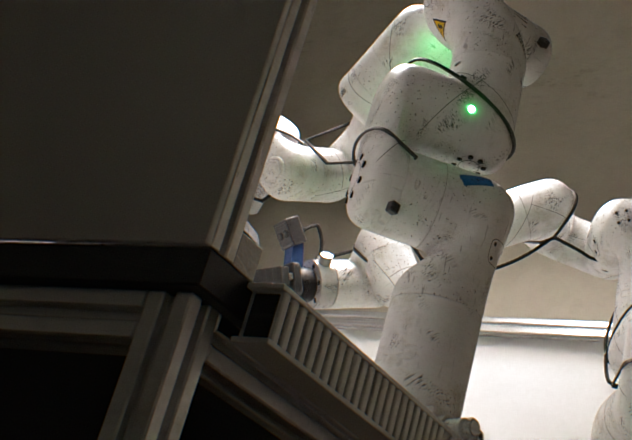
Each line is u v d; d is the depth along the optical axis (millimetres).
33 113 1021
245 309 933
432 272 1342
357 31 3595
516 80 1502
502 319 2580
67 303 930
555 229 2071
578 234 2150
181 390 884
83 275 924
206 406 1149
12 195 981
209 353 911
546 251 2143
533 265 3003
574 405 2466
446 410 1288
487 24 1519
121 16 1044
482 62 1490
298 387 979
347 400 997
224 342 935
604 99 3175
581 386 2481
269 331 913
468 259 1355
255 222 3370
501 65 1493
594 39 3282
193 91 973
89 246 936
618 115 3135
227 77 968
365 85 1710
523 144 3192
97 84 1013
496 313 2973
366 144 1402
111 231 928
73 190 962
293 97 3552
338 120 3450
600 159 3088
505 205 1401
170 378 872
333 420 1059
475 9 1530
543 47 1620
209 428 1213
